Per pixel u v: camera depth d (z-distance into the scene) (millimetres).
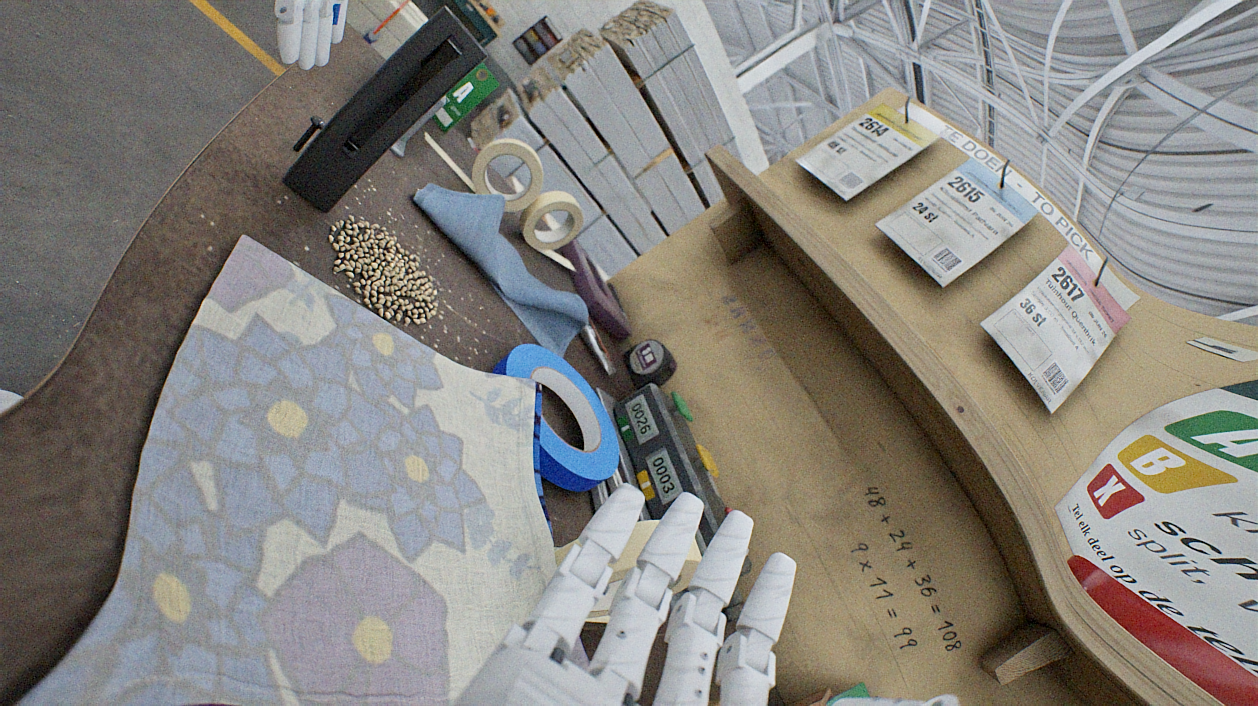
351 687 112
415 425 215
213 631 85
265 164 218
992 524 357
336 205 262
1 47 672
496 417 270
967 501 411
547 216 3597
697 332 726
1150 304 321
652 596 122
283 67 1864
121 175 789
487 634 174
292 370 167
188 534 96
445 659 149
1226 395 270
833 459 521
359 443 178
